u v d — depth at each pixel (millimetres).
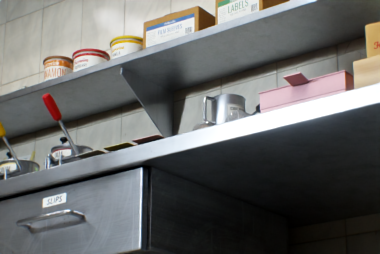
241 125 2032
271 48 2824
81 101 3216
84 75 3017
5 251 2404
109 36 3399
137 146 2197
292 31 2719
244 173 2258
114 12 3416
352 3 2561
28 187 2382
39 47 3615
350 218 2626
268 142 2057
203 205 2340
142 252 2176
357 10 2598
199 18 2863
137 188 2193
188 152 2121
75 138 3365
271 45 2805
